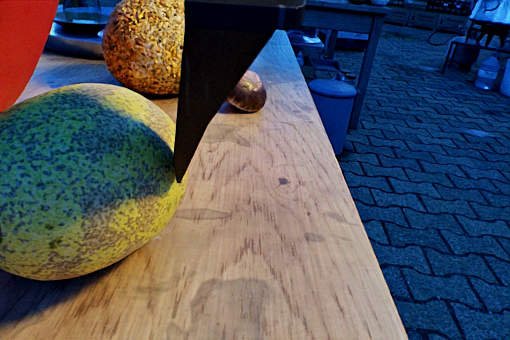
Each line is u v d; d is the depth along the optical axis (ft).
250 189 0.816
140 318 0.503
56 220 0.416
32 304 0.504
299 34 14.037
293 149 1.017
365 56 7.922
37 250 0.423
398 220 5.546
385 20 28.721
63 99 0.464
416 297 4.235
